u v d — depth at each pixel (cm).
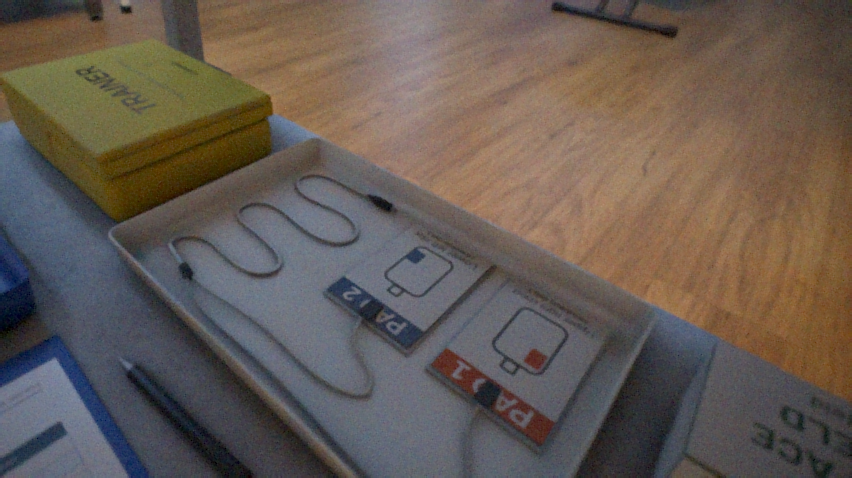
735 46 178.1
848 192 100.5
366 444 31.5
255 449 31.3
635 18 203.7
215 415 33.0
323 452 29.2
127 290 41.7
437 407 33.8
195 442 30.7
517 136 114.4
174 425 31.8
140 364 35.9
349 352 37.2
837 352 67.1
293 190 54.1
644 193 97.1
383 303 40.7
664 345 39.3
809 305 74.1
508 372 35.8
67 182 54.1
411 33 174.4
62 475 29.2
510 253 45.8
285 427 32.5
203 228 48.2
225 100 53.1
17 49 145.6
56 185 53.5
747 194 98.3
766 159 110.4
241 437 31.9
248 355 36.6
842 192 100.4
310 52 154.2
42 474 29.2
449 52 159.8
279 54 151.6
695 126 122.7
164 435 31.7
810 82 151.4
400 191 52.6
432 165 102.3
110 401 33.5
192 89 55.0
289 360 36.4
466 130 115.7
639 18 203.9
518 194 94.9
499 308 40.8
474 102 128.8
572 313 40.7
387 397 34.3
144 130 46.9
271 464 30.6
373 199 52.2
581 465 31.3
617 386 32.7
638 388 36.0
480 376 35.4
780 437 26.0
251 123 54.4
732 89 143.9
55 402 32.9
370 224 49.9
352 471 27.5
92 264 44.0
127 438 31.5
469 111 124.2
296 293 41.8
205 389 34.5
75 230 47.6
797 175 105.2
